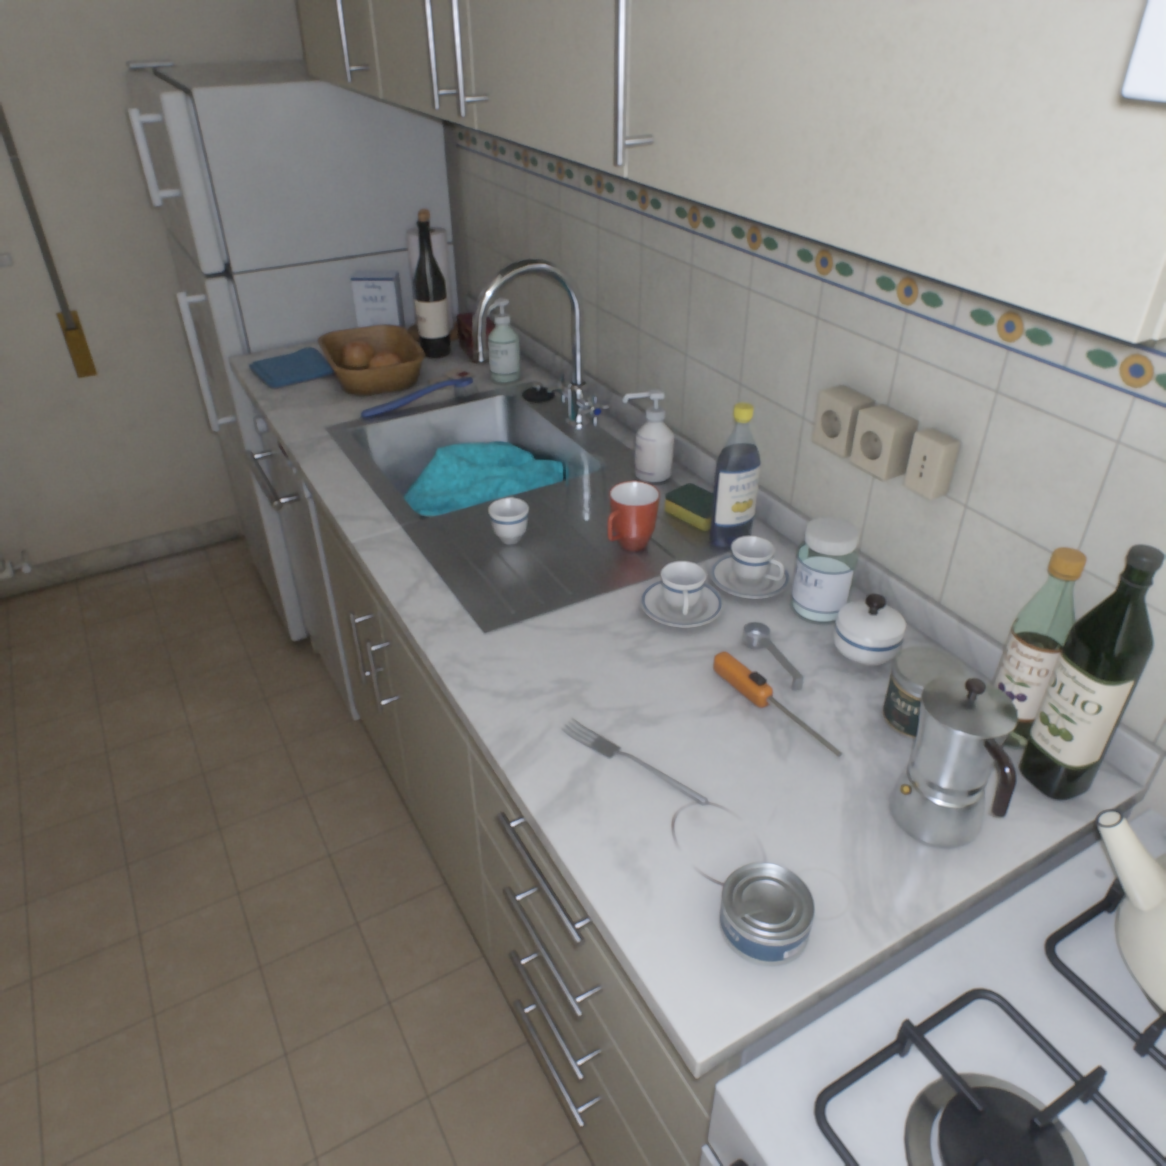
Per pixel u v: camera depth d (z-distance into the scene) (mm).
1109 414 914
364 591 1654
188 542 3051
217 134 1870
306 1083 1607
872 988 812
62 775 2219
